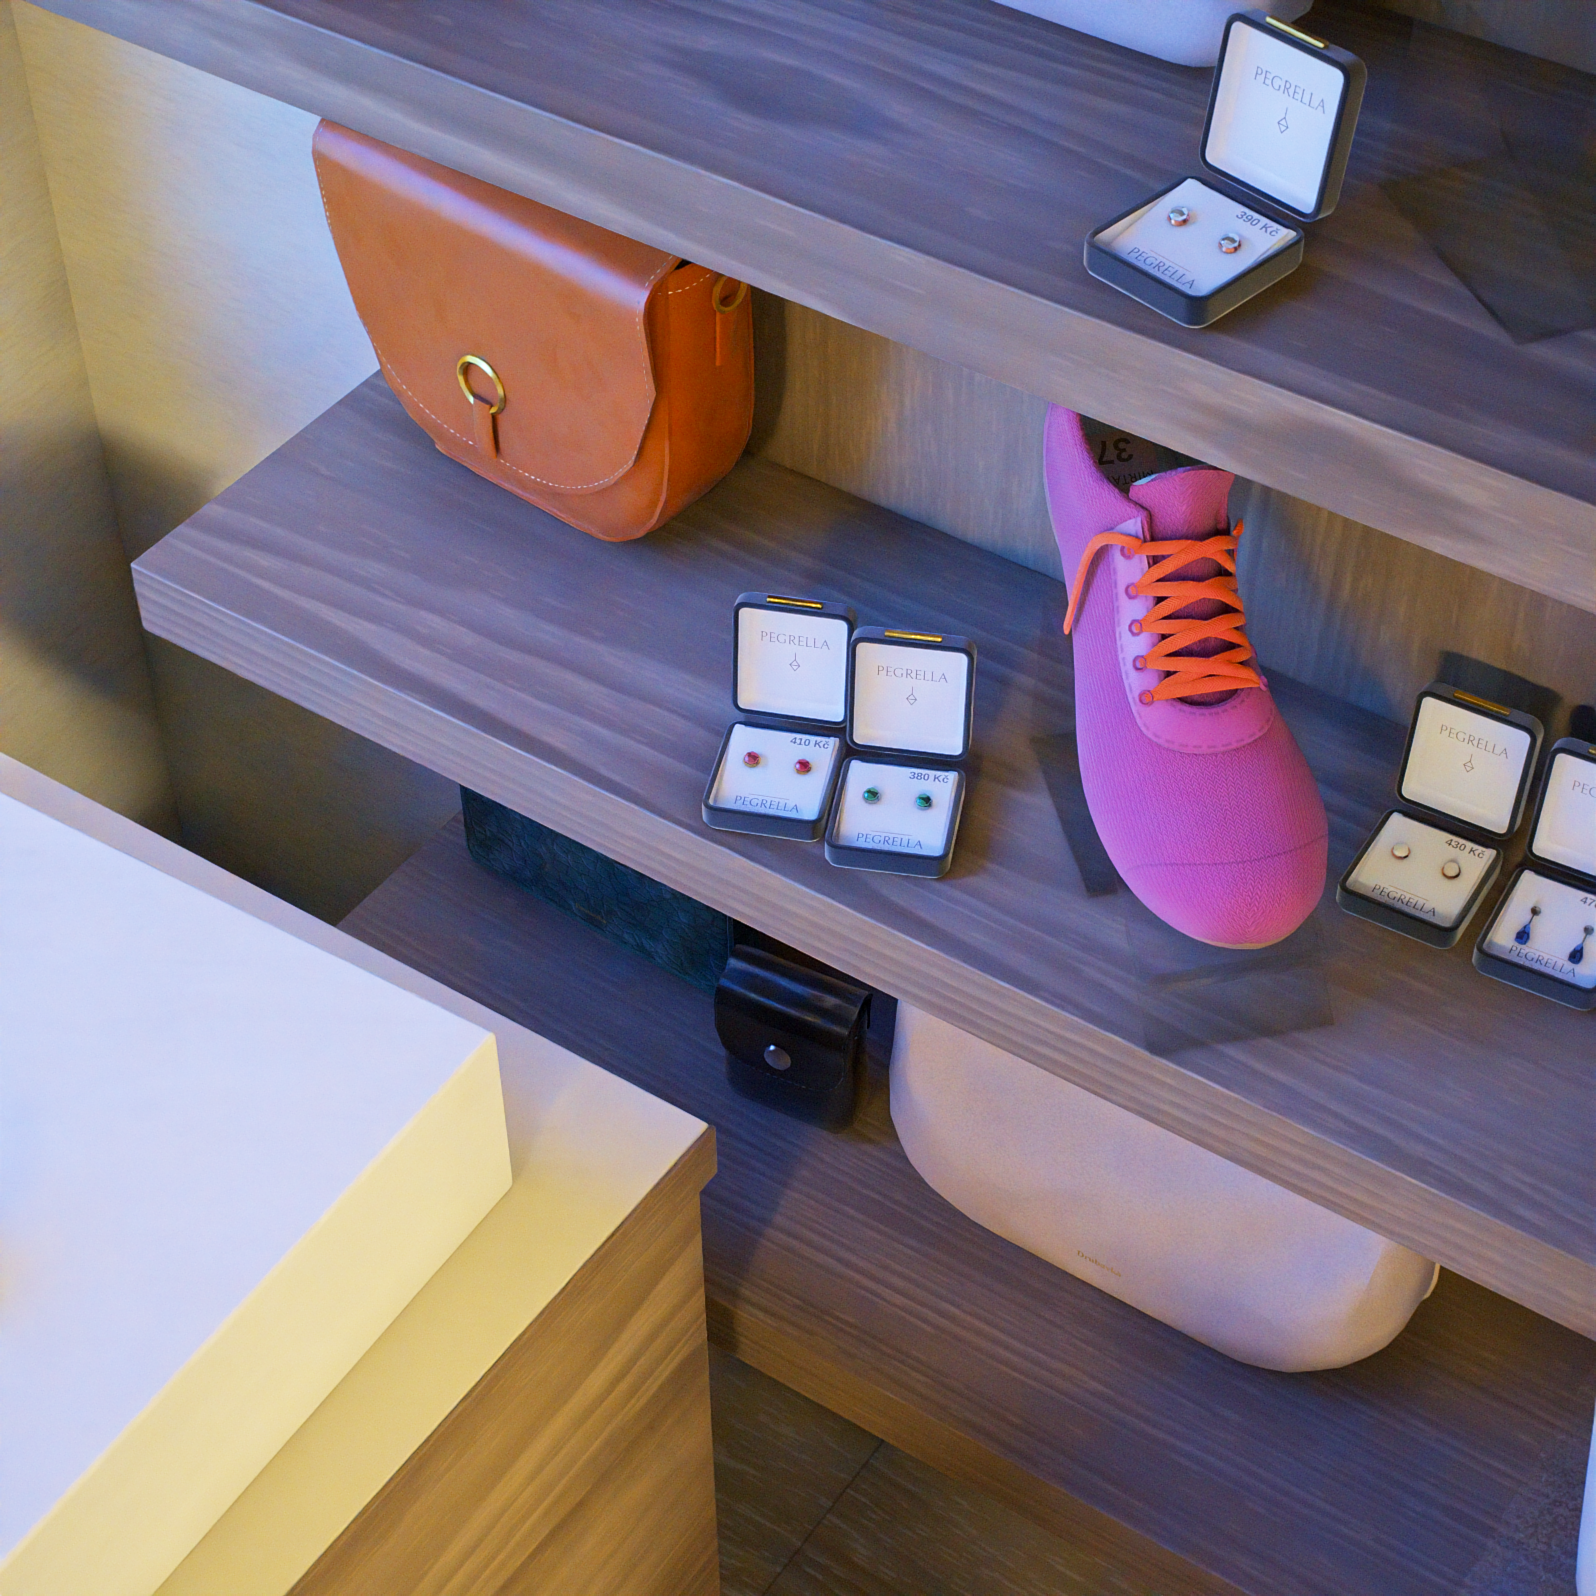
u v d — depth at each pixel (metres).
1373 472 0.990
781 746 1.339
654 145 1.094
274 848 2.044
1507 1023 1.241
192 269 1.719
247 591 1.435
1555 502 0.956
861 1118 1.625
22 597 1.869
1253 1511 1.455
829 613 1.315
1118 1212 1.485
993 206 1.065
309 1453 1.270
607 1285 1.358
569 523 1.460
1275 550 1.347
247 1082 1.278
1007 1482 1.488
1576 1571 1.421
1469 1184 1.184
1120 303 1.025
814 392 1.454
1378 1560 1.436
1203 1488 1.464
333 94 1.170
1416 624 1.326
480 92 1.123
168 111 1.648
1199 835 1.203
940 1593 1.807
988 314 1.045
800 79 1.124
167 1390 1.174
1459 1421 1.489
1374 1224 1.214
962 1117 1.521
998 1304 1.540
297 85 1.178
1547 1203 1.177
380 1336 1.310
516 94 1.119
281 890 2.072
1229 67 1.036
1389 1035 1.237
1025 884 1.298
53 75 1.686
